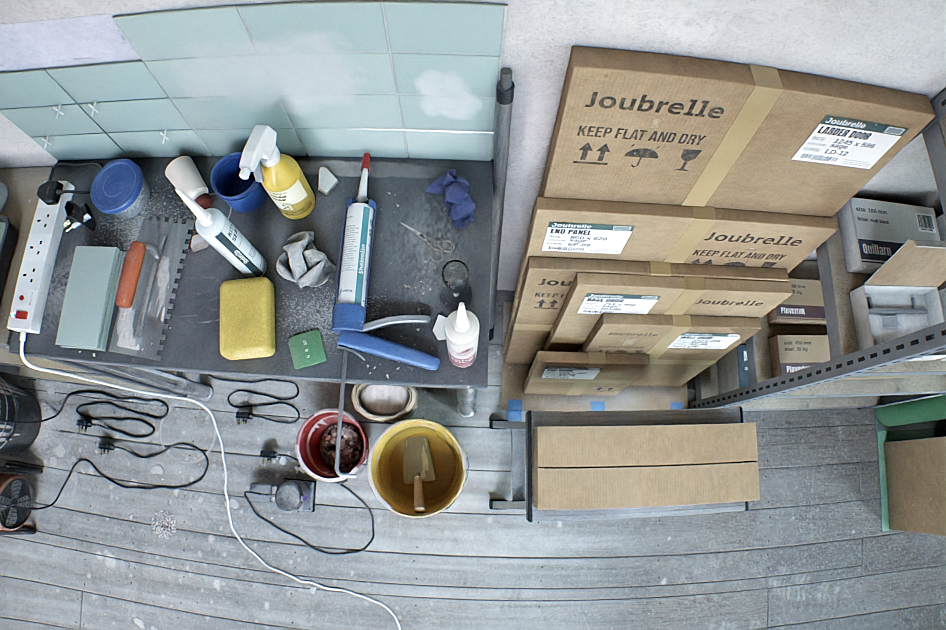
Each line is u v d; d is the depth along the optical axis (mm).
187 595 1615
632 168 961
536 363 1535
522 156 1073
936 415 1569
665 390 1871
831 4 636
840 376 1054
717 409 1383
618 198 1052
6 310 991
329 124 963
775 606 1661
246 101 891
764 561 1708
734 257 1192
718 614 1654
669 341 1427
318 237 1028
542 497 1228
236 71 812
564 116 844
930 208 1096
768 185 983
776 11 664
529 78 845
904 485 1688
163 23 698
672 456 1262
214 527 1690
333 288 1000
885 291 1072
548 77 841
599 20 716
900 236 1071
